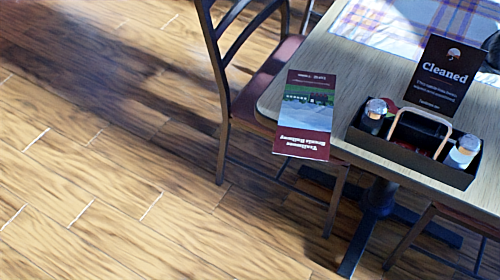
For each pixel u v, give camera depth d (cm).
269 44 208.4
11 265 139.6
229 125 126.8
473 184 72.2
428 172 72.3
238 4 110.9
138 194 156.2
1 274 137.6
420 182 72.6
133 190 157.3
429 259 140.0
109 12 225.5
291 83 87.4
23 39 212.5
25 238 145.6
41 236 146.1
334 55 92.8
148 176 161.1
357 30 98.0
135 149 169.1
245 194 155.8
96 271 138.4
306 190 156.7
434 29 98.1
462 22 99.6
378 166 74.9
